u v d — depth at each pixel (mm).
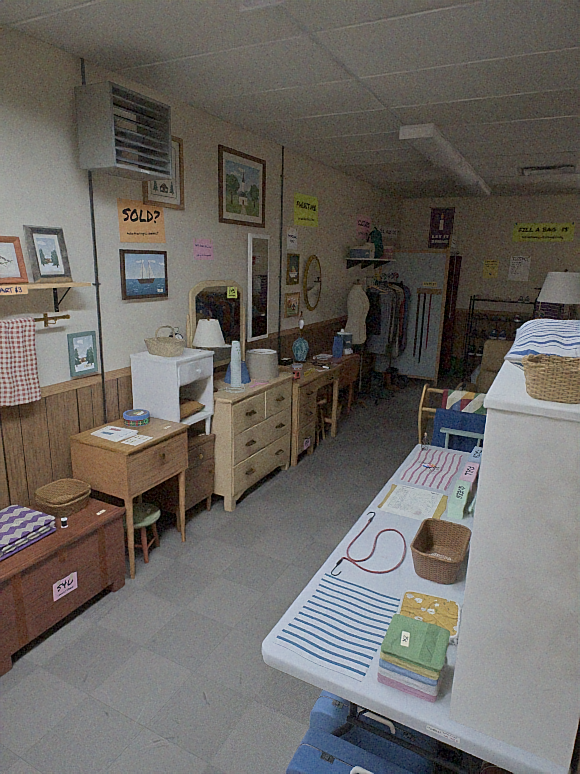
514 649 1062
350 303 5803
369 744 1652
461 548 1818
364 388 6631
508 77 2698
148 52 2498
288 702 2061
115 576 2681
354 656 1345
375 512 2119
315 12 2048
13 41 2291
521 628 1046
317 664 1316
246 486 3731
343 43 2335
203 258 3723
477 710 1130
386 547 1863
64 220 2648
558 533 974
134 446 2662
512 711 1092
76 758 1809
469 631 1100
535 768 1064
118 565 2690
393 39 2278
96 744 1863
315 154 4847
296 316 5226
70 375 2793
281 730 1938
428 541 1866
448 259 6965
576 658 1006
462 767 1397
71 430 2867
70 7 2077
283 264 4829
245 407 3548
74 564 2419
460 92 2957
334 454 4698
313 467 4392
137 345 3244
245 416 3564
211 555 3059
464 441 3542
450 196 7611
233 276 4107
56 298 2666
